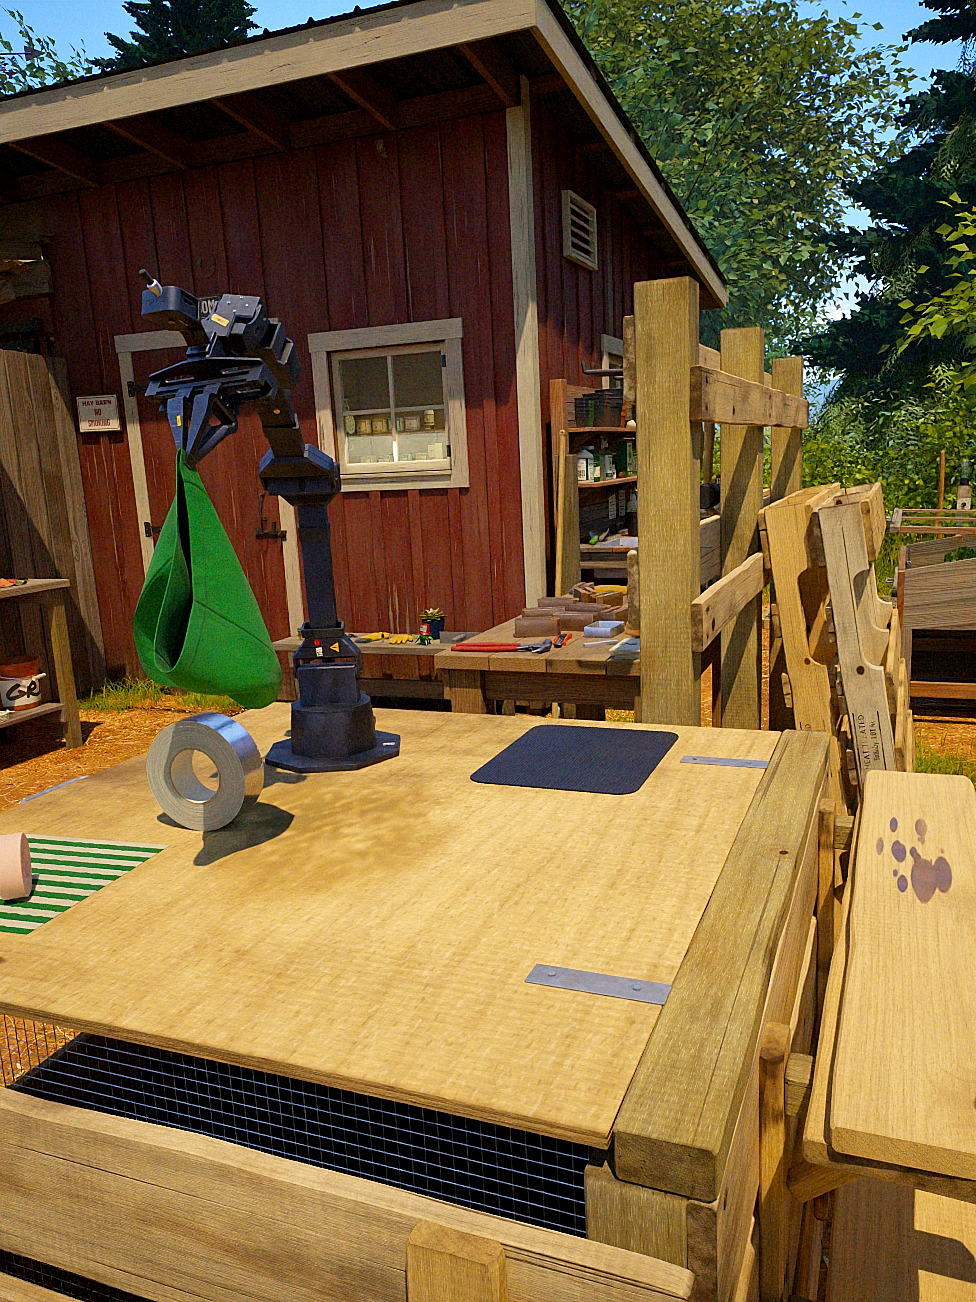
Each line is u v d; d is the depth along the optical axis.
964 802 1.326
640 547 1.690
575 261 5.433
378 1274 0.672
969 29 16.331
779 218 22.652
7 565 5.641
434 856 1.140
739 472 2.386
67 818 1.331
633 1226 0.671
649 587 1.697
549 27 4.153
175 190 5.471
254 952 0.936
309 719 1.501
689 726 1.620
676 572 1.674
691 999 0.813
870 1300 0.881
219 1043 0.792
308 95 4.982
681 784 1.343
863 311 16.268
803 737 1.515
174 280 5.610
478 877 1.077
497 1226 0.635
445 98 4.843
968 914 1.018
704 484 2.481
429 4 4.151
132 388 5.827
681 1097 0.692
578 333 5.589
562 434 4.777
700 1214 0.650
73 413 6.071
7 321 6.095
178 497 1.071
